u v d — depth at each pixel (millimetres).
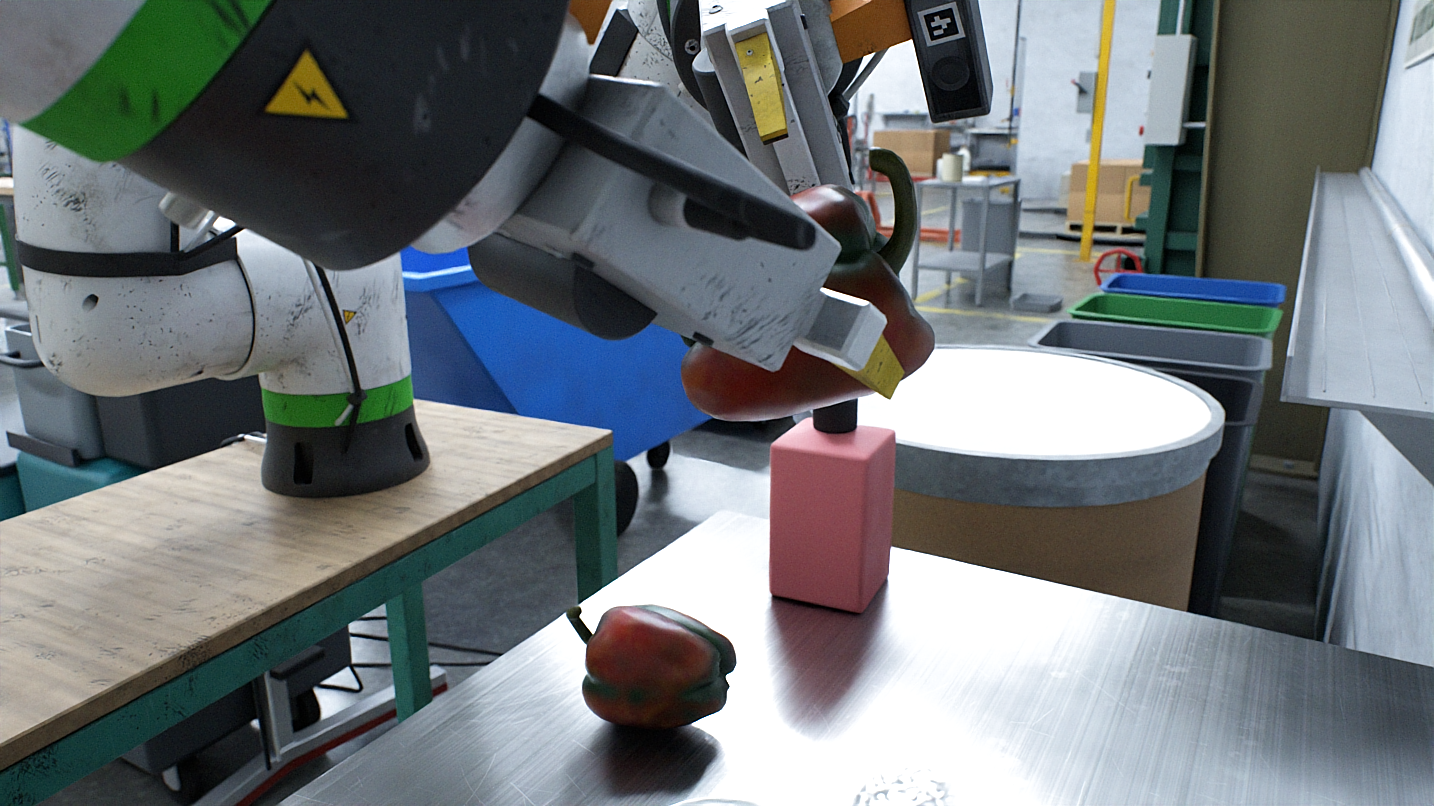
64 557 792
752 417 345
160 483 949
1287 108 3434
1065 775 572
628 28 615
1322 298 1131
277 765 1902
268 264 820
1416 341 921
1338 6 3294
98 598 725
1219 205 3609
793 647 708
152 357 758
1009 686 660
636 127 215
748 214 195
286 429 910
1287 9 3366
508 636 2501
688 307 239
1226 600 2676
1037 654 698
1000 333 5872
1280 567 2868
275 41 171
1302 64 3382
